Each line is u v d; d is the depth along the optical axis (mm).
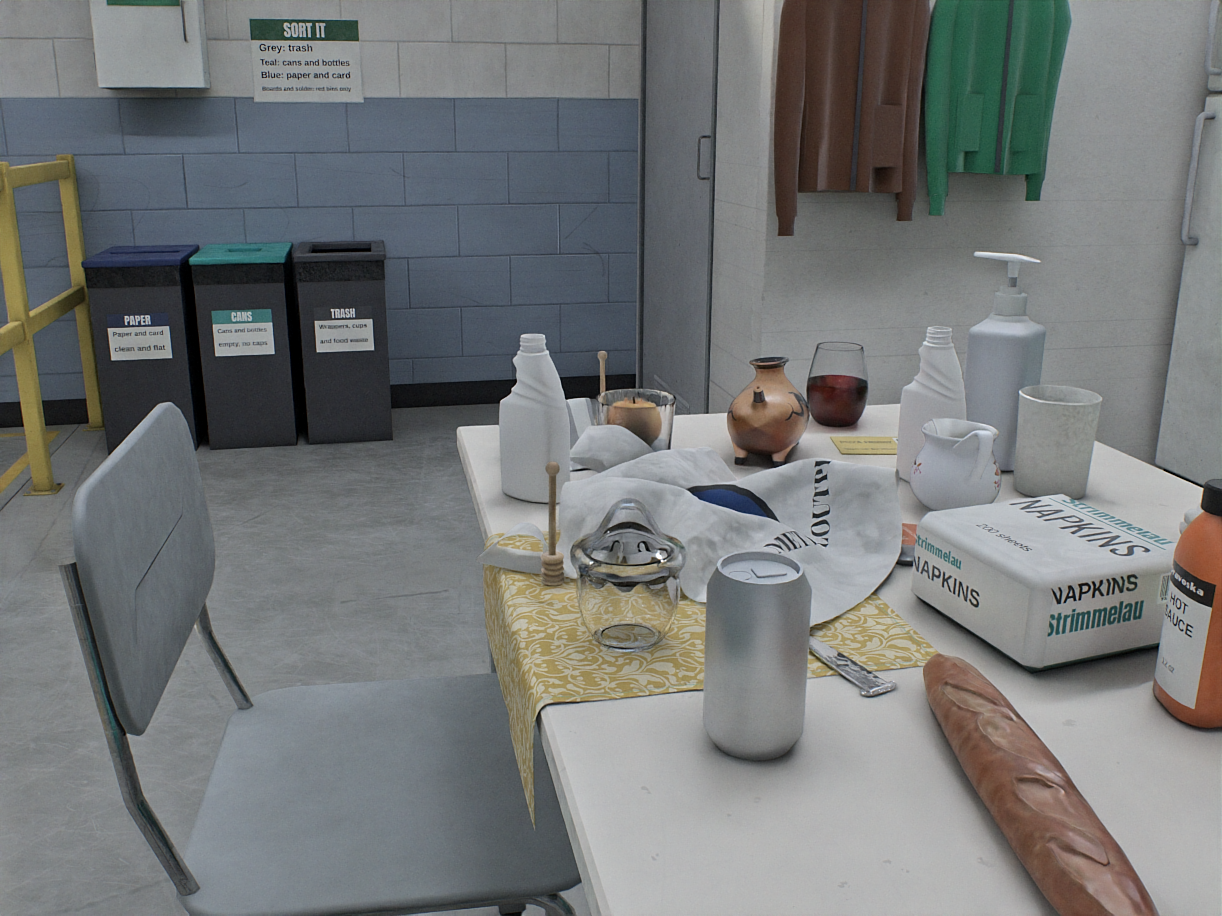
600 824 638
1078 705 769
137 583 1006
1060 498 950
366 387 4005
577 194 4450
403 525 3220
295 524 3225
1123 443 3505
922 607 925
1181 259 3367
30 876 1708
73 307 3920
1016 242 3235
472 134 4302
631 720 750
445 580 2836
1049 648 798
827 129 2919
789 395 1296
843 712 760
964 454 1106
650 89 4221
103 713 945
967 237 3198
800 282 3129
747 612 669
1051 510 920
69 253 4027
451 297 4458
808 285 3136
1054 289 3303
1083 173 3220
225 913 983
